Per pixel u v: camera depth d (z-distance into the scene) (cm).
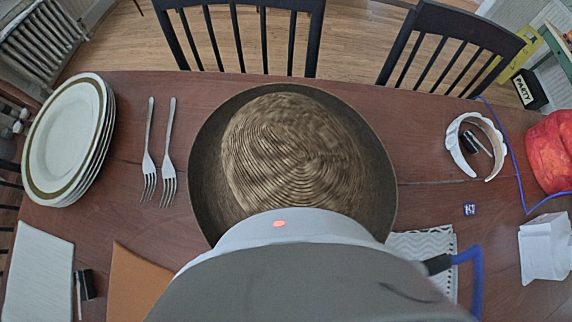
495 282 24.6
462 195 31.8
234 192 17.2
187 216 23.1
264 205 16.0
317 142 18.6
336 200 17.1
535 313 20.9
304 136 18.4
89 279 12.9
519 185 34.7
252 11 151.4
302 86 33.0
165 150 25.4
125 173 23.0
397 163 32.6
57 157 17.2
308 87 33.1
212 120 28.3
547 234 23.2
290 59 47.9
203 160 26.6
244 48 131.9
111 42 114.9
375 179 30.6
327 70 134.6
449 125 37.6
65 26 81.0
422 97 40.0
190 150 25.0
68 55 96.0
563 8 127.7
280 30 145.3
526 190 34.6
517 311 21.5
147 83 30.6
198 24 136.5
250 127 18.0
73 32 90.3
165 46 122.0
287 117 19.1
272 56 132.5
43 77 68.5
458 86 153.5
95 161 19.7
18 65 45.9
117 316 12.4
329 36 150.5
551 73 157.1
